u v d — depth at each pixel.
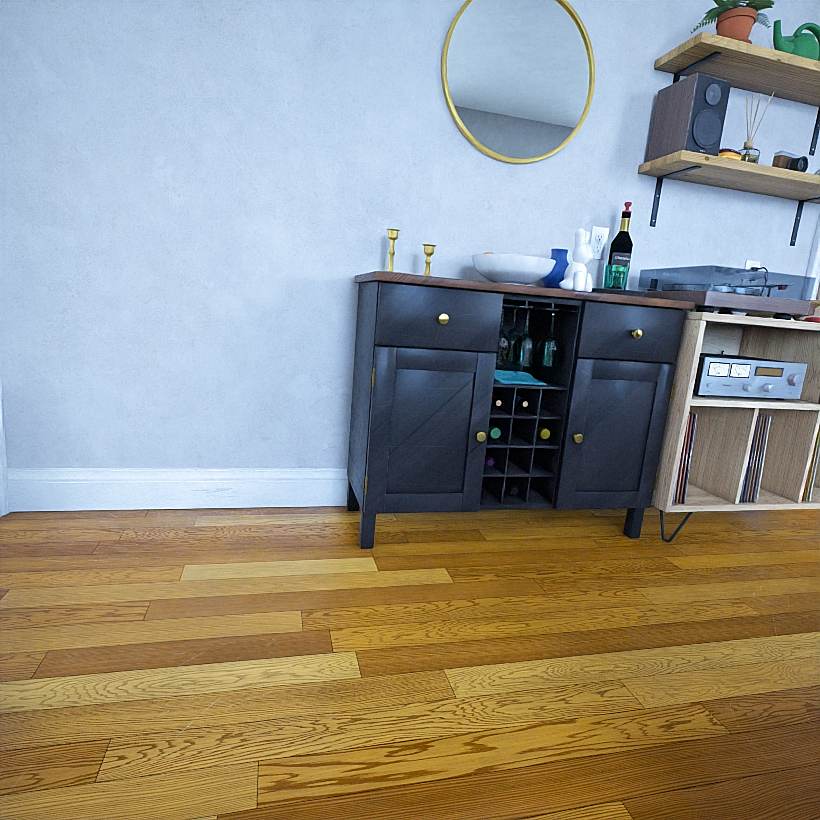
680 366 1.710
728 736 0.981
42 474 1.658
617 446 1.727
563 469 1.687
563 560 1.636
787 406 1.791
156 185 1.579
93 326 1.615
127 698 0.953
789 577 1.647
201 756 0.848
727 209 2.068
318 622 1.222
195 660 1.065
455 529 1.799
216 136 1.590
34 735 0.861
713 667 1.178
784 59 1.752
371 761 0.865
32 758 0.820
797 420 1.915
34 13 1.426
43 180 1.508
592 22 1.792
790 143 2.075
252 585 1.353
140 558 1.440
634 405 1.710
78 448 1.676
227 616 1.216
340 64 1.631
